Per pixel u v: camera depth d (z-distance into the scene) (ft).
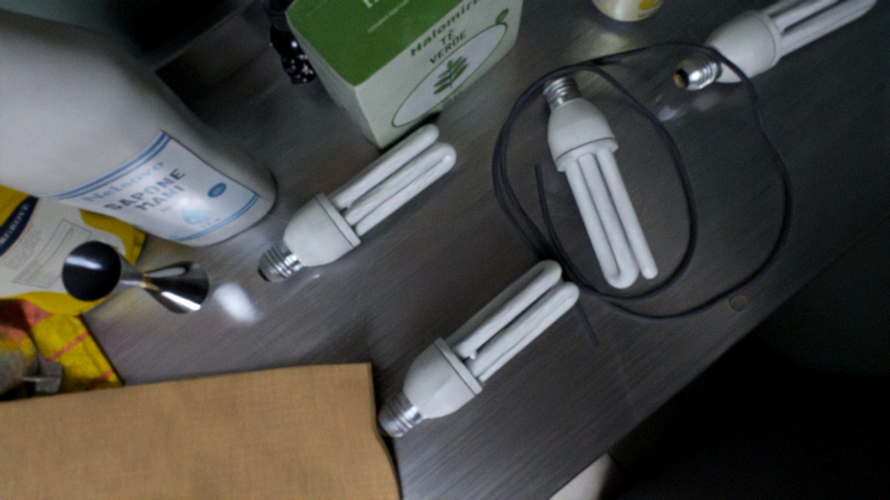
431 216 1.497
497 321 1.309
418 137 1.406
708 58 1.412
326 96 1.568
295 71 1.508
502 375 1.418
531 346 1.428
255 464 1.386
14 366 1.386
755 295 1.430
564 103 1.405
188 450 1.392
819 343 3.240
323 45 1.131
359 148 1.538
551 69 1.559
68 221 1.227
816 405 3.189
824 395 3.224
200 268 1.483
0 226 1.066
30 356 1.428
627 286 1.348
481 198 1.501
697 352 1.411
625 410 1.392
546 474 1.372
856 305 2.720
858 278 2.577
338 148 1.540
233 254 1.498
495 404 1.406
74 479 1.364
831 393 3.191
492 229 1.485
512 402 1.405
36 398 1.372
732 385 4.086
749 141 1.502
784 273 1.438
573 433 1.387
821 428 2.955
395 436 1.304
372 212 1.410
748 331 1.416
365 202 1.370
